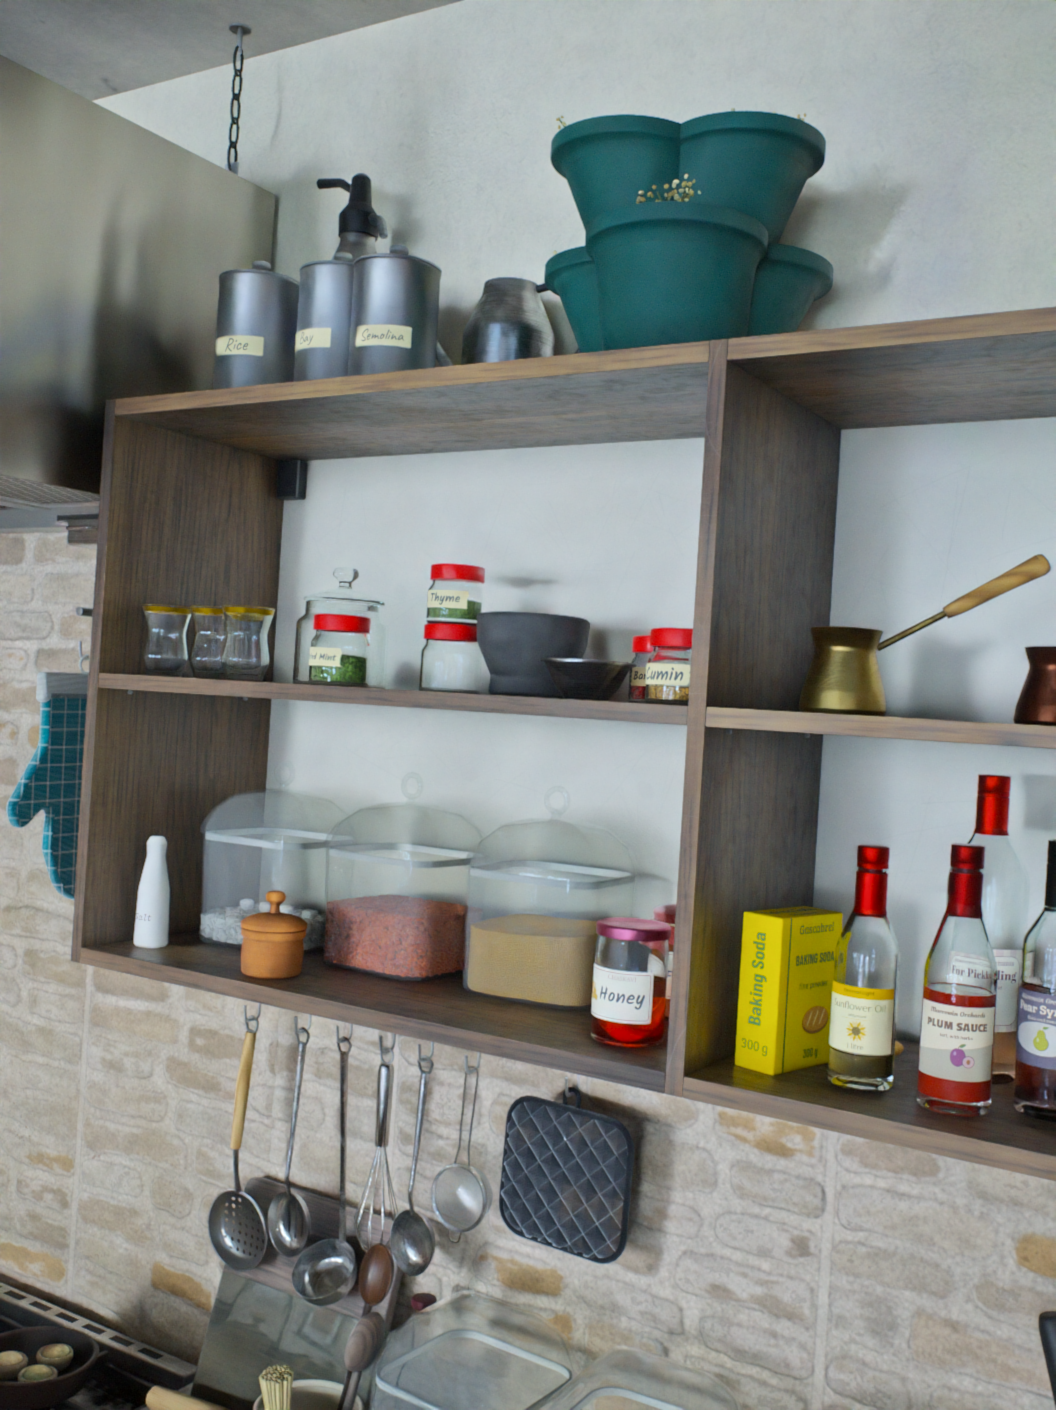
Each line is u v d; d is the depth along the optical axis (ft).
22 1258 7.188
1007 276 4.730
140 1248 6.749
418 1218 5.599
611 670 4.475
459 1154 5.756
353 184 5.894
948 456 4.745
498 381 4.537
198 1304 6.512
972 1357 4.623
